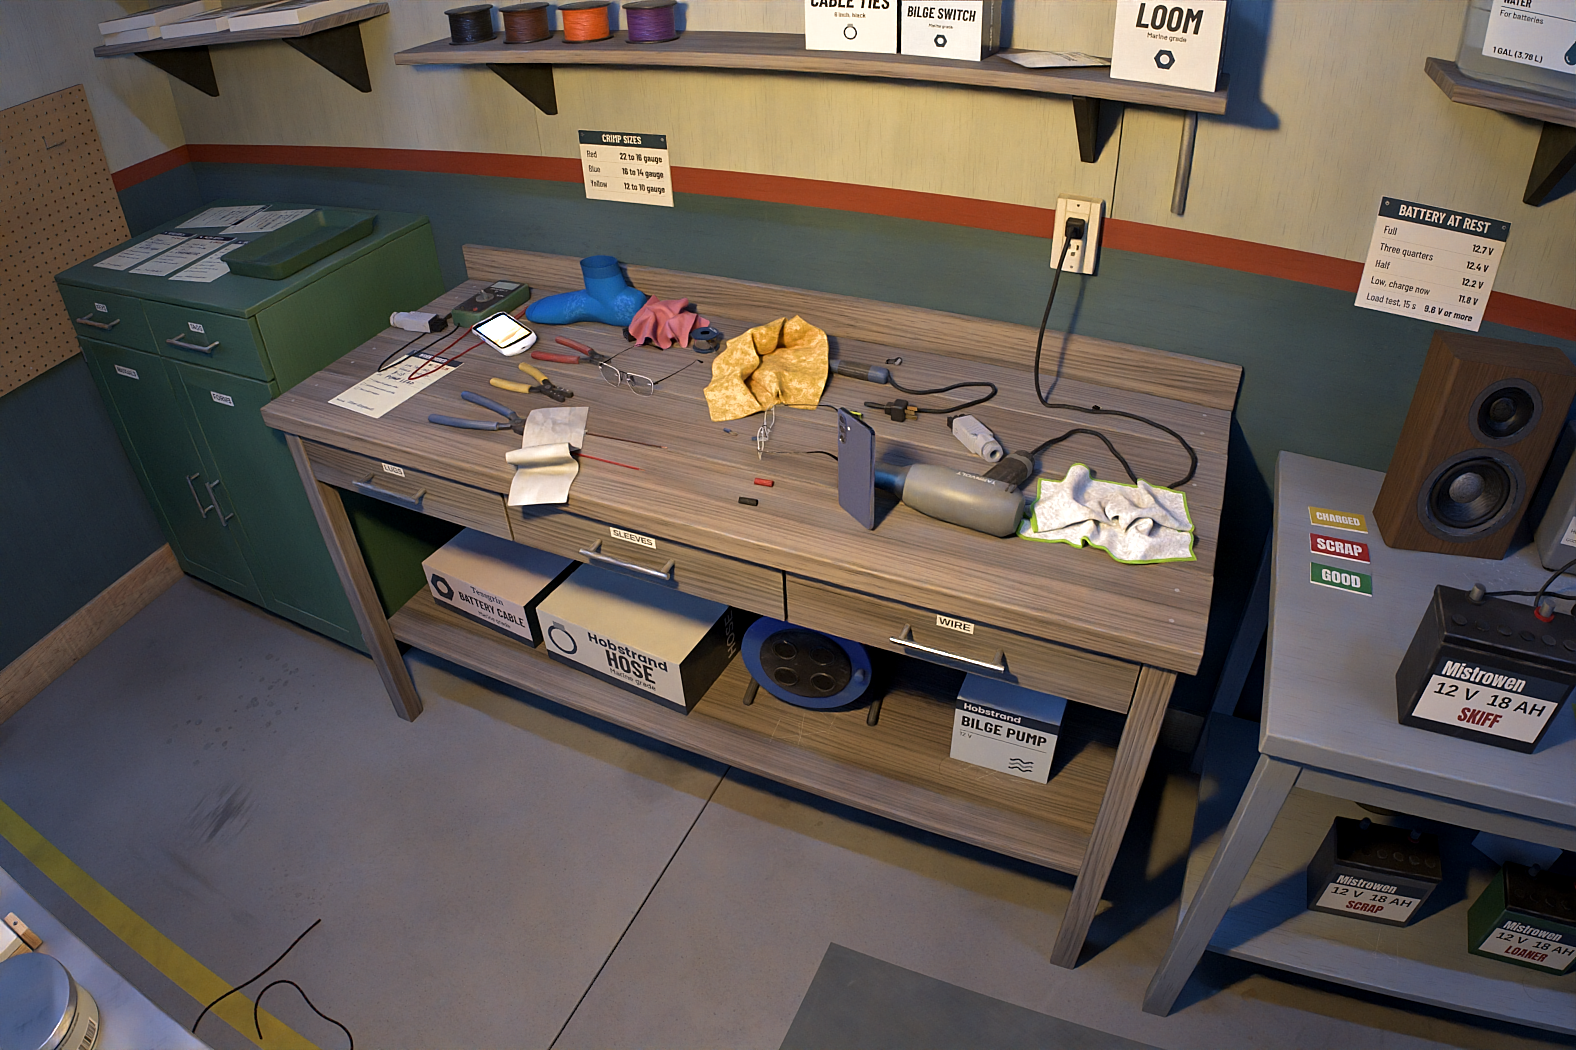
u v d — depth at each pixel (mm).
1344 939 1382
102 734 2023
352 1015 1506
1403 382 1382
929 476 1265
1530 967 1281
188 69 1982
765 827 1862
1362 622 1185
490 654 1923
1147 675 1147
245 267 1755
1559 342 1236
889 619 1276
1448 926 1374
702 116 1633
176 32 1719
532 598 1887
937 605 1198
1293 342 1429
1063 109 1383
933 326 1663
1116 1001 1525
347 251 1854
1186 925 1330
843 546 1255
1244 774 1680
